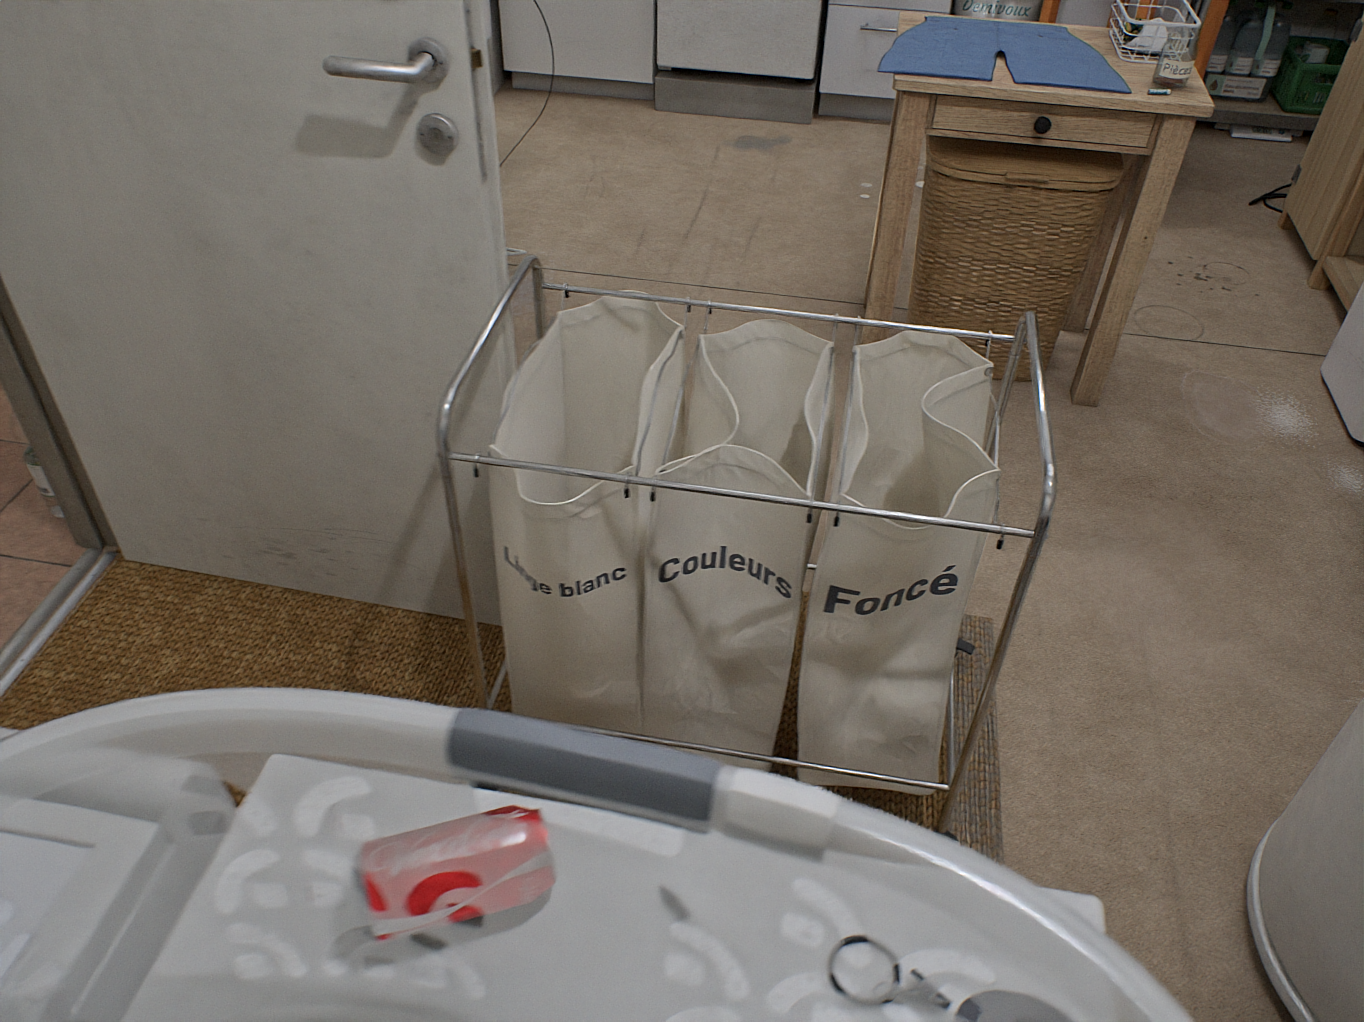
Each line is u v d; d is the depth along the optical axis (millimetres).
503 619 1562
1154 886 1665
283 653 1971
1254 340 2849
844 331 2840
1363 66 2883
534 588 1430
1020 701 1930
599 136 3751
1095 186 2301
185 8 1366
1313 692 1960
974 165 2319
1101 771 1822
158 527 2053
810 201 3408
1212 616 2097
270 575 2076
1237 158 3725
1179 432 2540
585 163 3584
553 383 1619
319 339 1670
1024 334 1524
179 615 2034
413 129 1408
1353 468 2452
